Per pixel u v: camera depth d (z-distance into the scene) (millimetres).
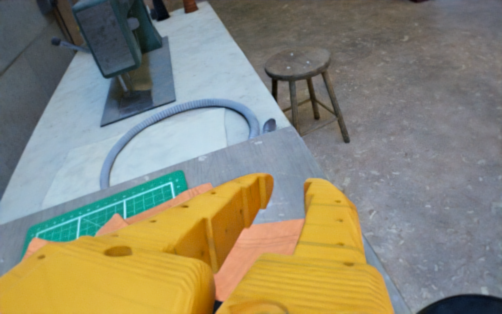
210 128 628
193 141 611
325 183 100
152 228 77
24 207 578
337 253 65
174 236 73
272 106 645
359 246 68
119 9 653
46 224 335
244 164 342
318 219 79
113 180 575
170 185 339
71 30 1484
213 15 1228
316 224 76
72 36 1501
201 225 81
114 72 708
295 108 1520
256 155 349
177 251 72
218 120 647
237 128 614
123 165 604
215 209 86
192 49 989
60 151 704
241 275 242
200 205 88
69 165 646
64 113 858
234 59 859
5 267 302
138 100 786
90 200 353
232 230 95
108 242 51
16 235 336
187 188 330
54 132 785
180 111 704
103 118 761
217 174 340
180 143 614
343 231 73
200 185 329
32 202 584
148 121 682
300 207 284
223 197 93
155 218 82
